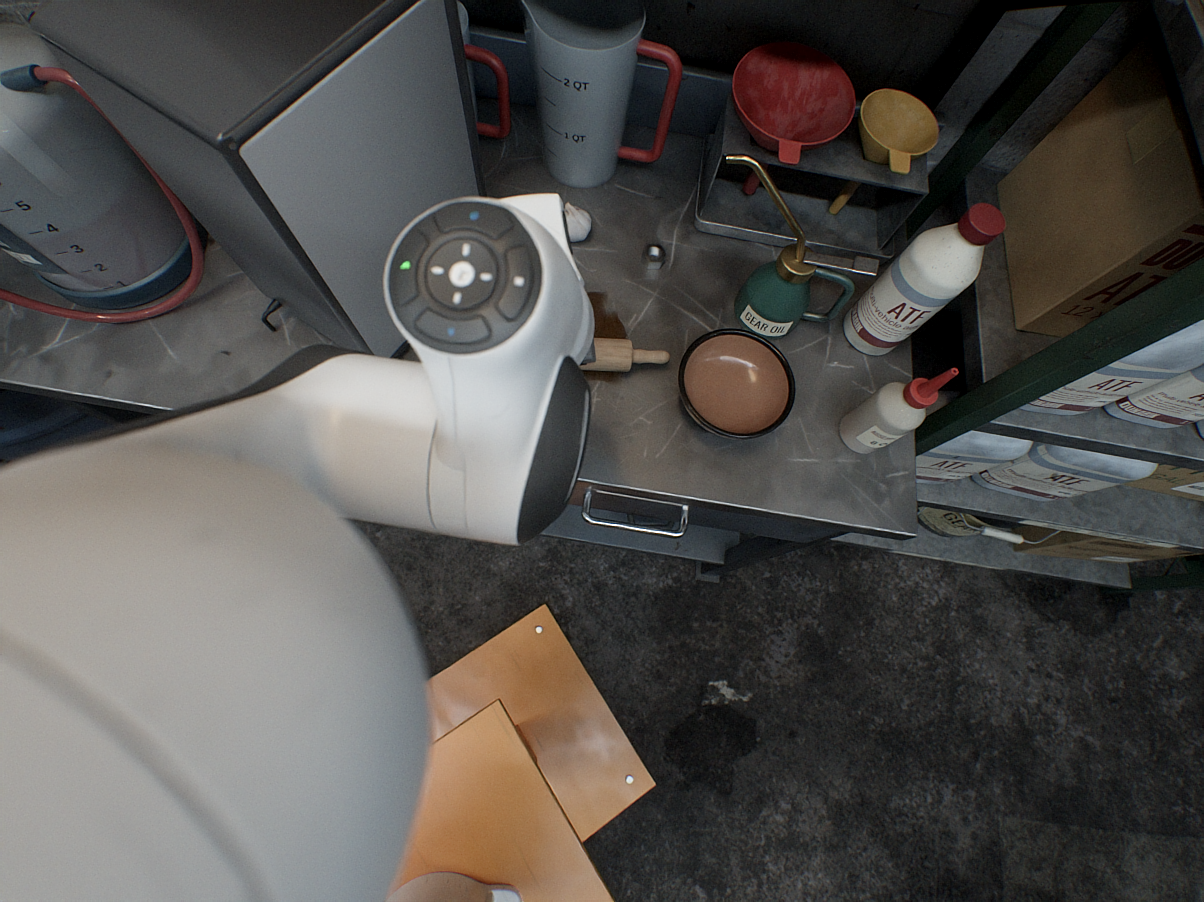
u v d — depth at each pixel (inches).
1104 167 25.59
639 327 29.22
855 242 32.12
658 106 32.18
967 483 42.75
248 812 2.31
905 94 27.07
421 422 10.69
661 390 28.19
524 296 9.03
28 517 2.65
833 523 26.86
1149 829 56.33
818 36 28.28
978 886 53.45
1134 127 24.24
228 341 27.02
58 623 2.21
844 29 27.77
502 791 22.29
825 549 62.86
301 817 2.54
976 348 29.66
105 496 3.06
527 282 9.04
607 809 52.49
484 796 22.17
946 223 38.73
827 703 57.67
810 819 54.10
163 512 3.10
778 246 31.68
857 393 29.12
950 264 23.18
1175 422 27.66
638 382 28.22
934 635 60.84
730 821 53.47
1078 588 63.97
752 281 27.98
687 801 53.71
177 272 27.20
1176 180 22.09
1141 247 23.27
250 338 27.17
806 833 53.69
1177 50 20.51
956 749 57.29
